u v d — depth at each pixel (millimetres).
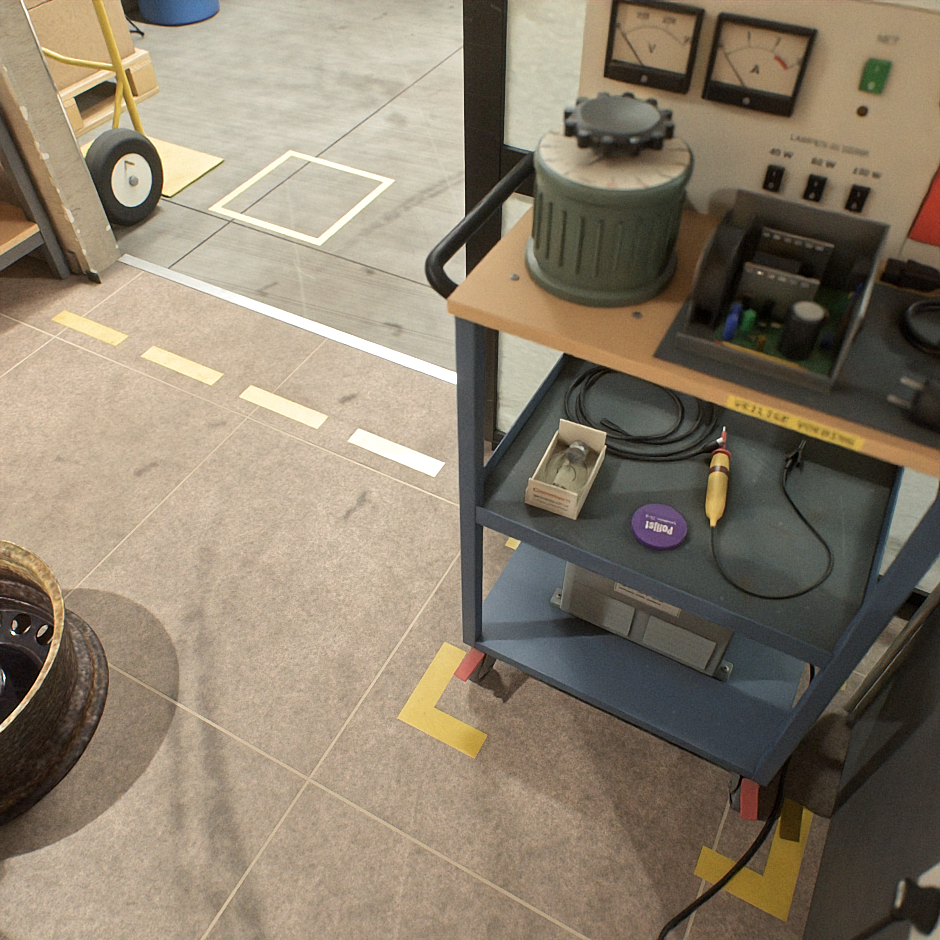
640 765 1302
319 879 1191
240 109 2812
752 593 980
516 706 1368
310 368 1929
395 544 1590
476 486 1008
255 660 1425
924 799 881
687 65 794
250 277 2169
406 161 2575
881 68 722
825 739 1330
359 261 2217
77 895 1178
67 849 1219
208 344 1987
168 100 2858
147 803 1263
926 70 713
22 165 1942
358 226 2330
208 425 1805
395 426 1802
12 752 1199
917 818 879
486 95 1199
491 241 1380
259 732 1339
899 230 815
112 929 1149
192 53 3122
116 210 2232
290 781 1286
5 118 1884
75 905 1169
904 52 712
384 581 1533
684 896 1176
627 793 1273
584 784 1282
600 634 1306
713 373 727
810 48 734
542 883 1188
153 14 3266
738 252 757
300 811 1255
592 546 1030
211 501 1662
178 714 1359
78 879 1192
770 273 730
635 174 723
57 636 1240
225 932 1146
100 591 1519
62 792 1275
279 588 1523
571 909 1165
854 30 718
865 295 665
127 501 1662
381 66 3043
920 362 736
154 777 1290
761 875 1194
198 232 2310
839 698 1377
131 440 1775
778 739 1065
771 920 1155
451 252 902
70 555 1573
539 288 813
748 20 743
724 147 843
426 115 2782
